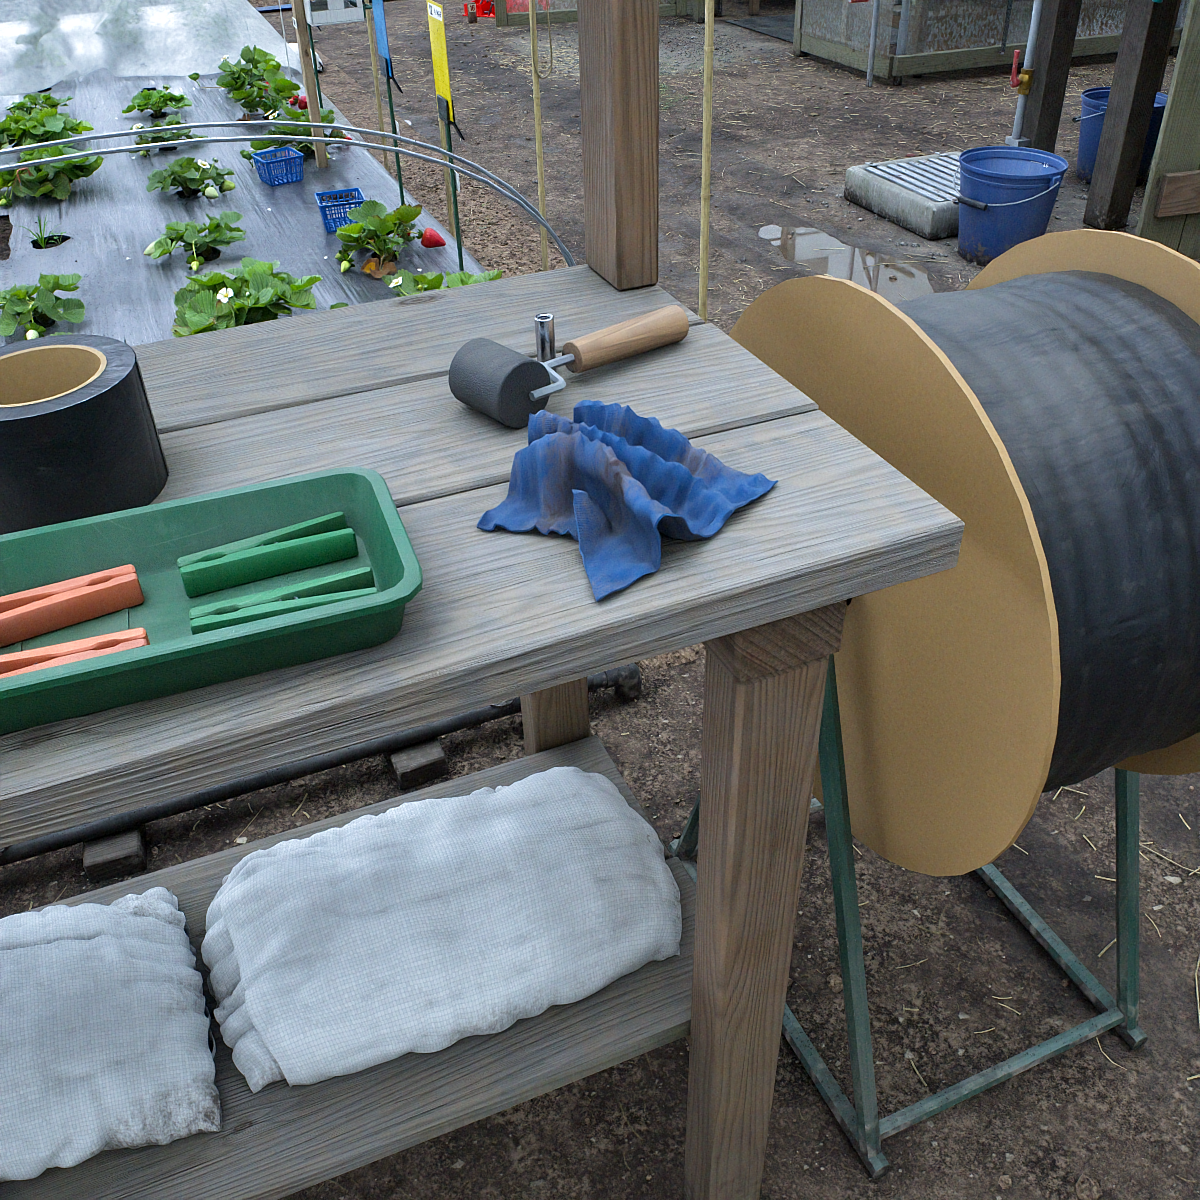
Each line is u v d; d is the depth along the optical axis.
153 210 2.684
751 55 5.433
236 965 0.896
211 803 1.459
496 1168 1.107
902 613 0.859
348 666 0.522
